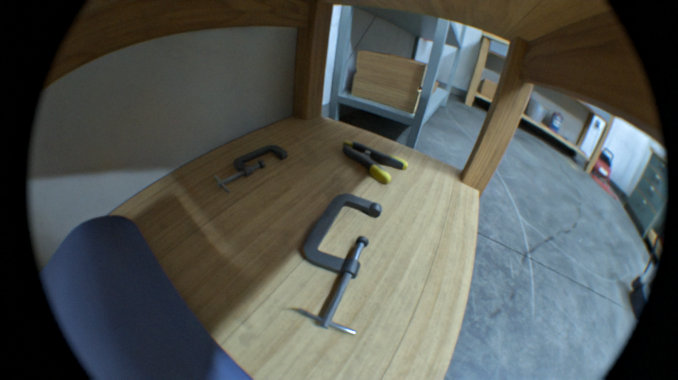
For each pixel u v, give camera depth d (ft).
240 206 1.075
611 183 4.717
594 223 2.080
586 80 0.261
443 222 1.189
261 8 1.081
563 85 0.398
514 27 0.705
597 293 1.015
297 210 1.120
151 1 0.457
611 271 1.201
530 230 1.779
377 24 2.915
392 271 0.901
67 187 0.484
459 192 1.459
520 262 1.430
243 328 0.605
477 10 0.733
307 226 1.045
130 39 0.490
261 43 1.494
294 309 0.709
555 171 3.496
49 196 0.336
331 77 2.631
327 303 0.750
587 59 0.239
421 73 2.225
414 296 0.808
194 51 1.035
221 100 1.457
